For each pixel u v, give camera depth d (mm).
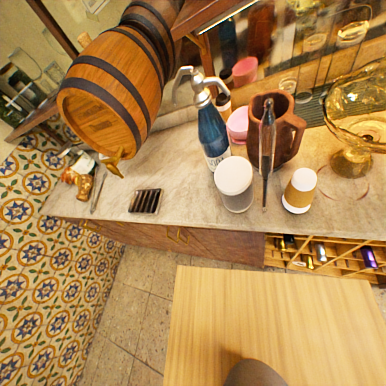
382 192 333
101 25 551
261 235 507
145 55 482
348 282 265
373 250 569
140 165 800
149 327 1258
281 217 396
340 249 580
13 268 976
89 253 1416
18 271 996
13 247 979
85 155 919
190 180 596
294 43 481
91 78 369
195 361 305
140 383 1108
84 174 877
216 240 698
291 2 418
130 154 519
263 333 281
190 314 347
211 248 870
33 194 1074
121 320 1390
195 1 376
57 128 1092
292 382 242
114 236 1373
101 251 1524
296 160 449
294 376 243
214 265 1262
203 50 532
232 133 545
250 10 446
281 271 1055
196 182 578
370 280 793
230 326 306
